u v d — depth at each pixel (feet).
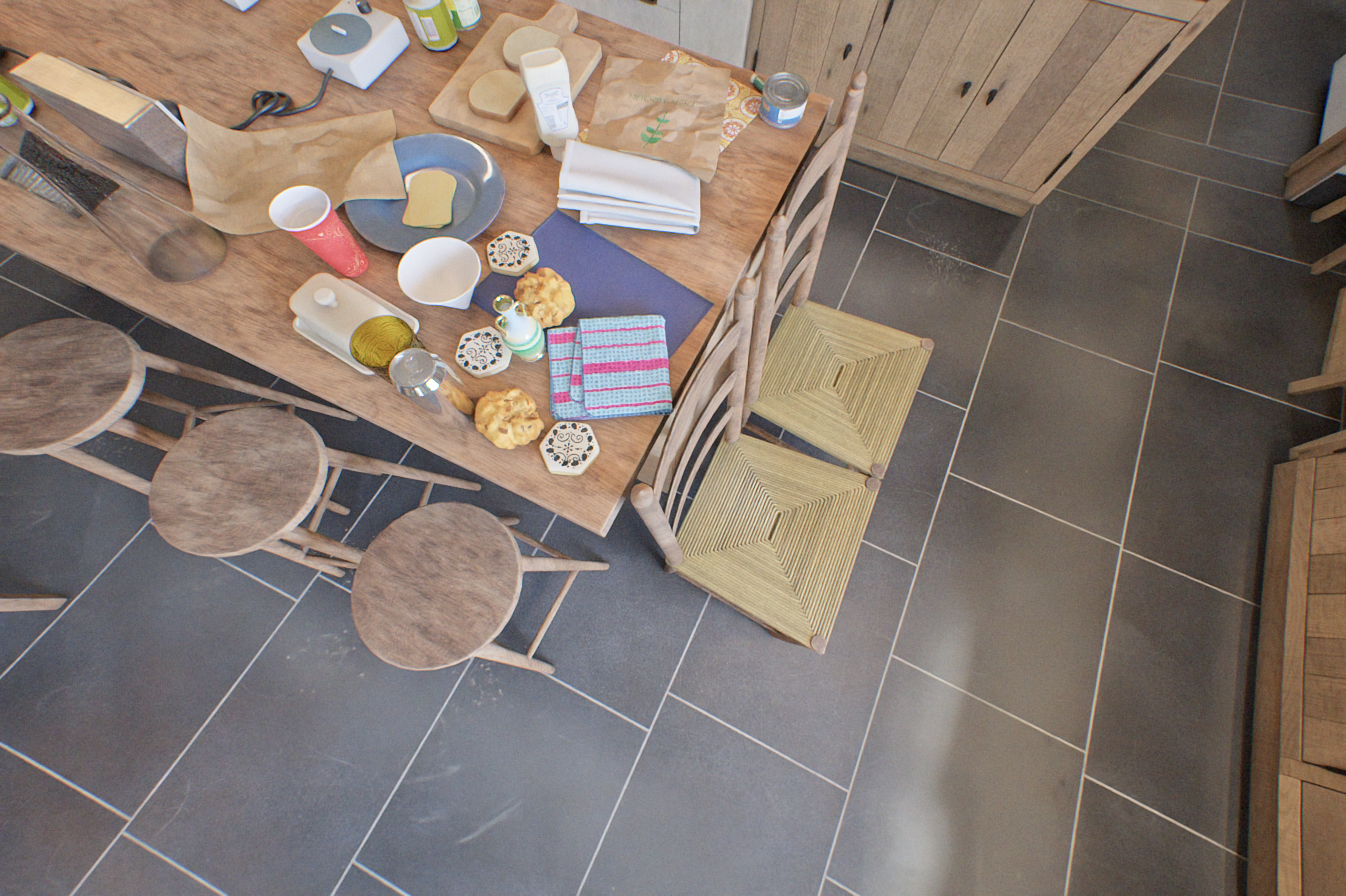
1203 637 4.791
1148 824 4.291
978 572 4.959
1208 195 6.603
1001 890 4.119
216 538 2.916
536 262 2.453
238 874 4.104
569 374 2.241
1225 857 4.233
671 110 2.820
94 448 5.276
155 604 4.773
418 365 1.815
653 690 4.563
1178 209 6.527
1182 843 4.255
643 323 2.298
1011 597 4.883
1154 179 6.694
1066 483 5.282
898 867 4.153
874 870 4.144
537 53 2.266
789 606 3.415
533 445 2.147
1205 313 6.005
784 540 3.570
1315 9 7.731
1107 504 5.211
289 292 2.389
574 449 2.107
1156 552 5.051
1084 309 6.015
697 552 3.540
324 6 3.054
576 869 4.119
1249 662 4.727
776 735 4.454
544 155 2.706
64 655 4.627
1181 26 4.415
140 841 4.181
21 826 4.218
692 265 2.478
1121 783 4.383
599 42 3.006
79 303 5.847
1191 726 4.540
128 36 2.921
